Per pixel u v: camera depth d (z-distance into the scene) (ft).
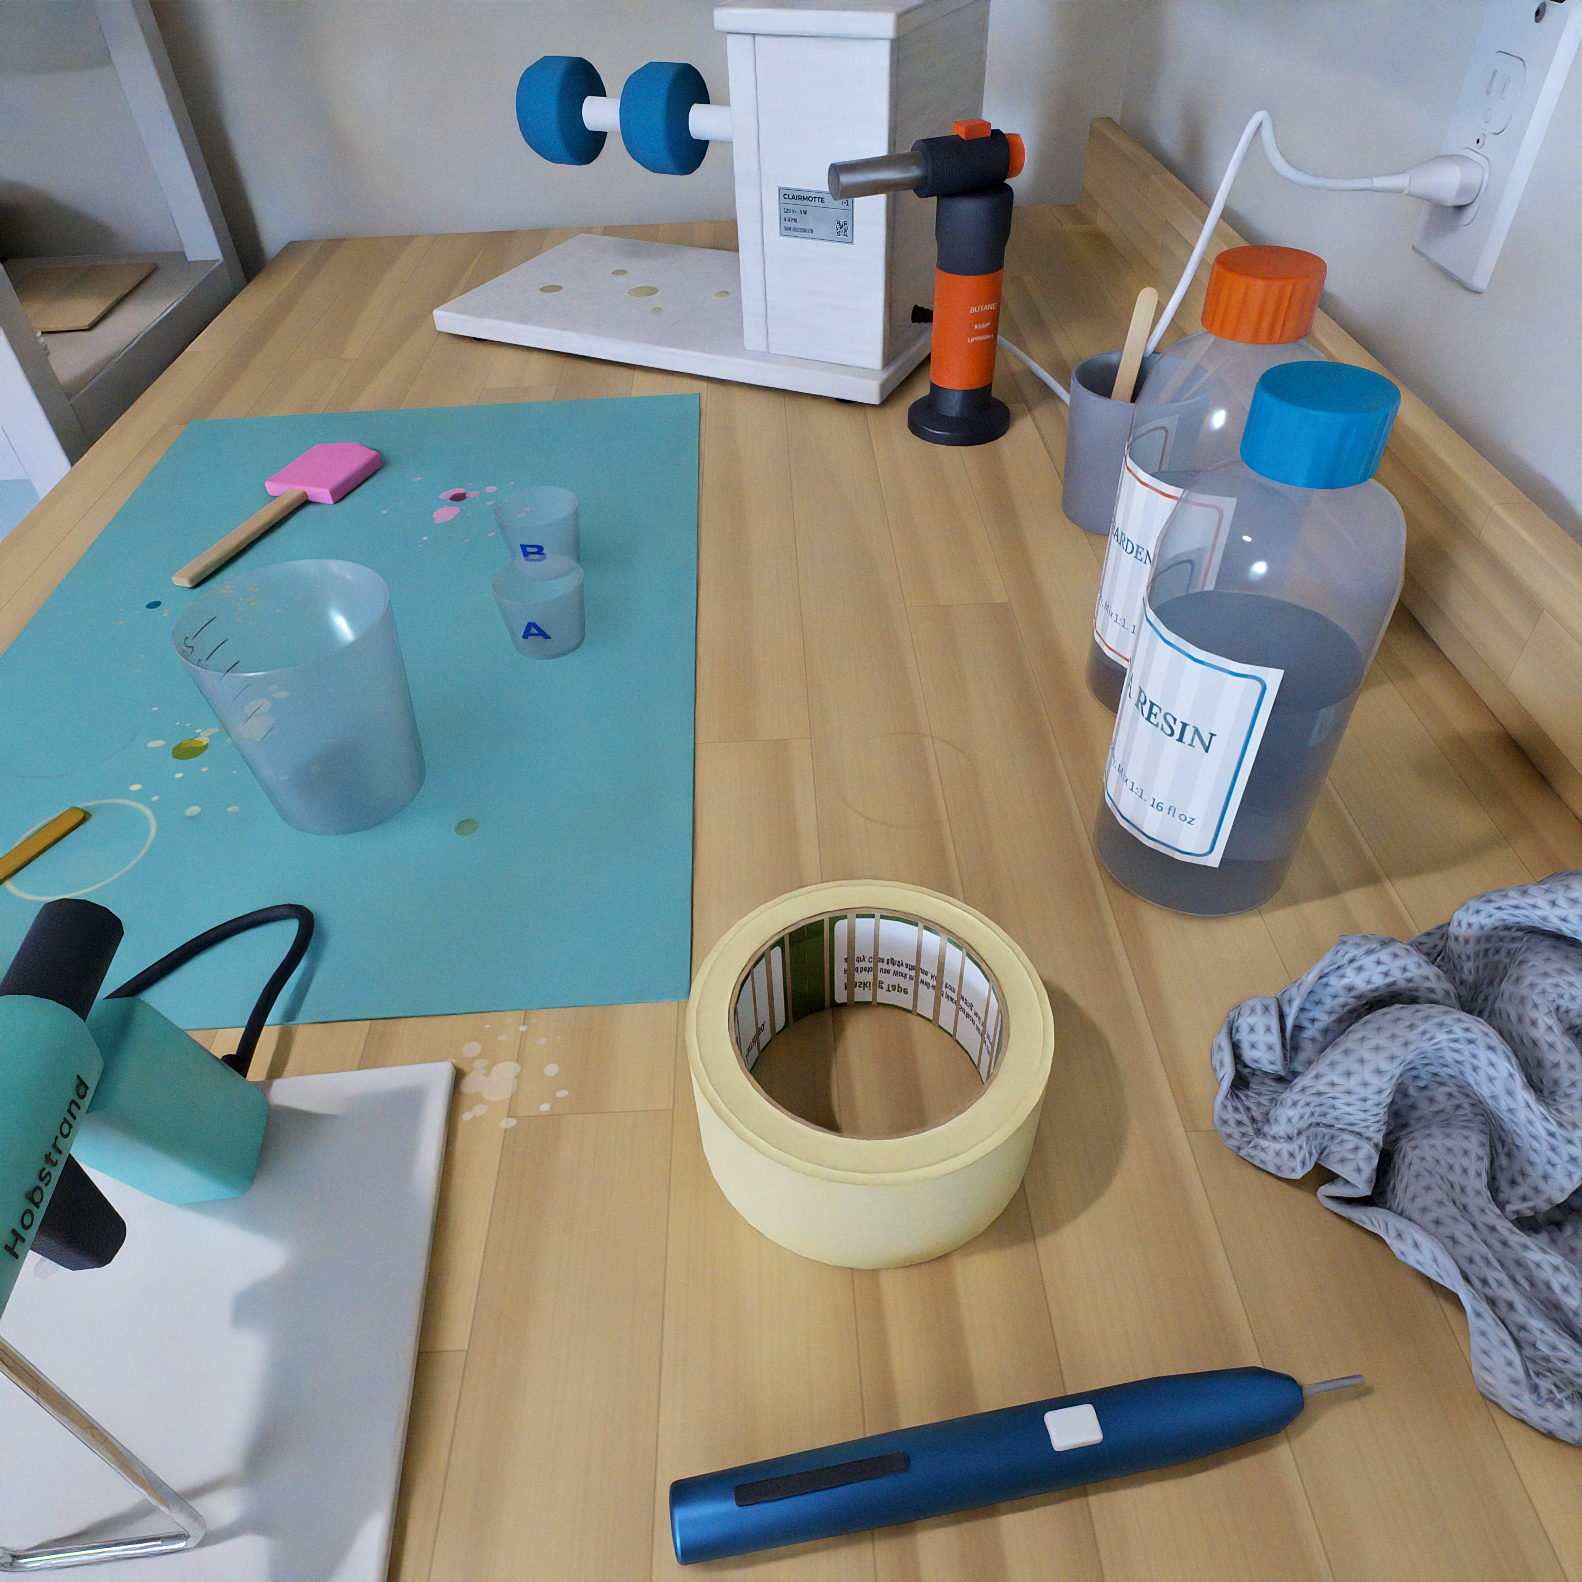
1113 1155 1.076
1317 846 1.369
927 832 1.411
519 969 1.263
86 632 1.809
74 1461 0.887
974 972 1.076
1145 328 1.877
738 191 2.208
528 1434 0.911
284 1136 1.096
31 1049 0.748
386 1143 1.087
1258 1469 0.875
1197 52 2.752
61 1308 0.978
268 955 1.291
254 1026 1.166
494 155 3.371
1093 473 1.864
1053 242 3.125
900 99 2.023
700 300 2.668
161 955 1.297
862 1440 0.856
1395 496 1.753
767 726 1.579
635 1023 1.209
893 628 1.748
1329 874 1.335
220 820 1.465
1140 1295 0.977
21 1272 1.003
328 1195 1.048
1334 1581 0.820
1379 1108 1.002
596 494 2.100
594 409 2.385
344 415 2.407
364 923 1.323
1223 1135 1.071
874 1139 0.926
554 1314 0.982
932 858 1.377
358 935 1.309
